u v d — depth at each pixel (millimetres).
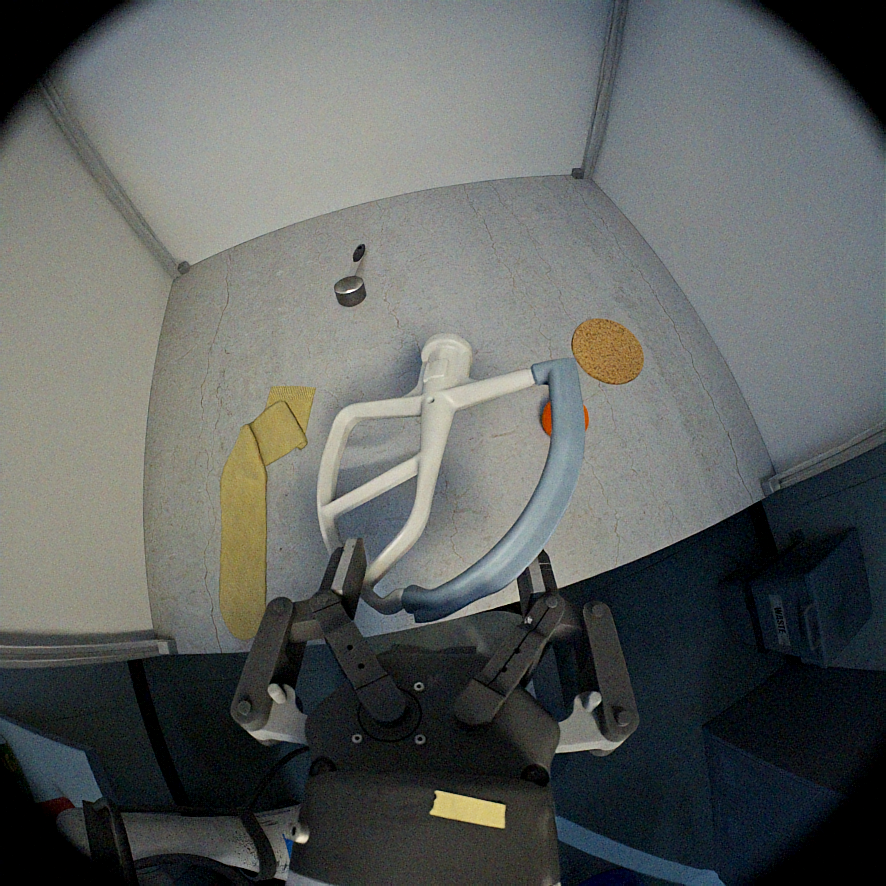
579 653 134
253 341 482
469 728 91
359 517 390
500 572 161
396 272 508
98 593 279
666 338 448
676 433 400
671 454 392
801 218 221
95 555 293
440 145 500
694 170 343
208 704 893
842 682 482
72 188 260
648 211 478
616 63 343
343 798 59
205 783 772
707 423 402
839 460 247
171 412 453
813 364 276
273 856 149
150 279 484
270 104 353
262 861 140
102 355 362
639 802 705
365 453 414
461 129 476
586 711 100
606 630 123
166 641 328
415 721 97
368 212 568
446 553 372
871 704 315
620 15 256
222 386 460
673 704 827
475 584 161
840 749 286
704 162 318
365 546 379
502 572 160
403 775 64
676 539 358
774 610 651
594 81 394
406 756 86
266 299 510
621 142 453
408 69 358
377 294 494
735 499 366
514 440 410
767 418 372
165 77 238
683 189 381
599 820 698
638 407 415
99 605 274
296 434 412
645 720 821
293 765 824
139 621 328
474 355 450
